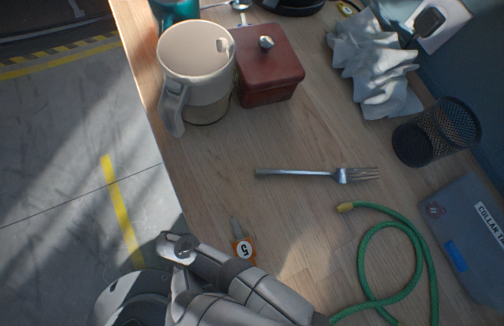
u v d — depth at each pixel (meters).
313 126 0.381
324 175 0.348
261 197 0.336
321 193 0.349
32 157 1.131
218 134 0.356
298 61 0.334
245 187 0.337
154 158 1.220
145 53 0.384
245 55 0.325
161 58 0.236
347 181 0.356
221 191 0.331
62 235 1.043
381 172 0.373
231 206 0.326
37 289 0.963
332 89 0.409
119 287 0.974
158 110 0.258
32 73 1.273
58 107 1.232
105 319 0.927
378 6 0.479
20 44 1.325
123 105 1.286
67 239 1.041
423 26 0.383
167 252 0.141
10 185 1.076
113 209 1.115
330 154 0.370
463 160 0.405
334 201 0.347
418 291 0.322
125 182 1.162
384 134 0.396
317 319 0.093
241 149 0.353
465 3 0.346
